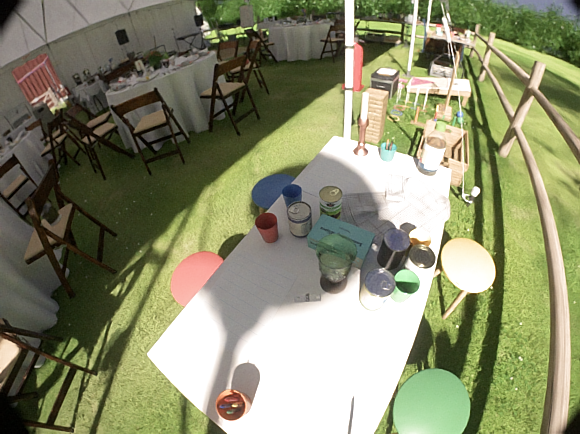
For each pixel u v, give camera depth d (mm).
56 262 999
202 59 2266
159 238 1486
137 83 2016
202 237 1485
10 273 822
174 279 949
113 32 5408
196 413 788
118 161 2406
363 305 575
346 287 631
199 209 1674
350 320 565
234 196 1731
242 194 1736
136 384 861
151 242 1477
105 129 2030
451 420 487
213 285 668
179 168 2087
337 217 777
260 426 405
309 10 16937
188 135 2493
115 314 1128
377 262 673
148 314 1133
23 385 616
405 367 865
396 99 2742
